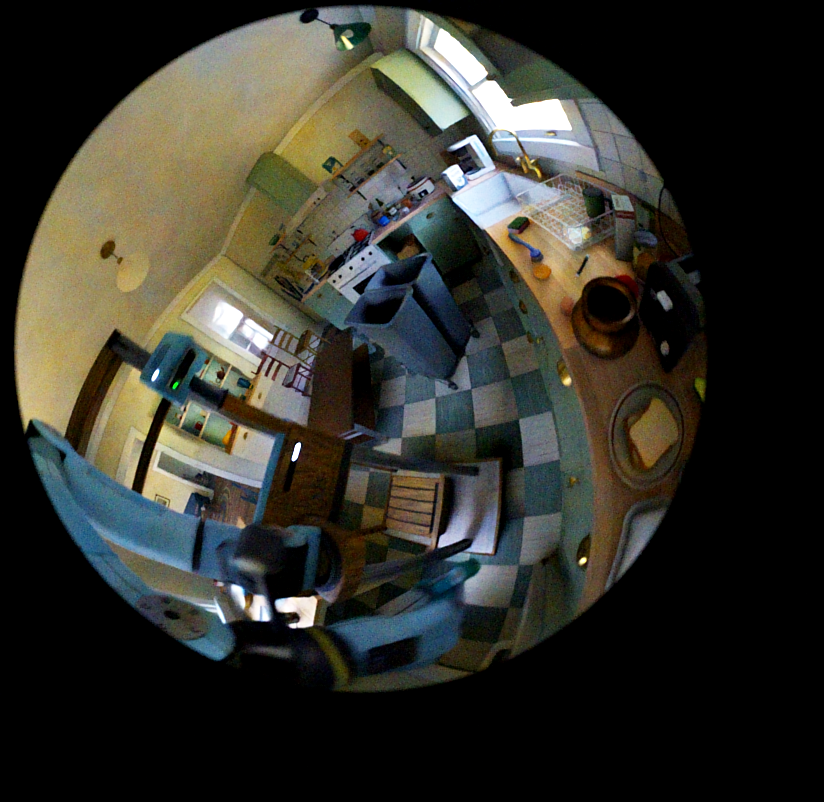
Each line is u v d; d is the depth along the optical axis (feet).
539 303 1.418
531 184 2.168
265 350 10.526
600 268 0.947
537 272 1.488
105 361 0.754
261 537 0.225
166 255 4.195
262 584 0.166
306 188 5.852
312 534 0.909
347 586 0.643
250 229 8.237
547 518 1.731
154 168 1.478
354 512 4.588
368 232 7.418
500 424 3.478
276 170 5.179
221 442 6.869
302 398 9.170
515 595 1.039
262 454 6.850
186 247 5.175
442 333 4.592
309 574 0.724
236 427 6.717
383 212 7.091
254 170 5.093
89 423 0.551
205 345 7.734
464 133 3.711
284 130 4.116
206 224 5.418
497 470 2.630
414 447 4.678
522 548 1.675
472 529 2.256
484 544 1.937
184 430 5.872
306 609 1.304
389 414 5.874
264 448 7.012
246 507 8.599
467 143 2.999
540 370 3.050
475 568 0.318
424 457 4.327
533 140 1.415
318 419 5.740
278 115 3.067
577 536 0.650
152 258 3.525
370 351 8.255
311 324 13.025
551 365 2.003
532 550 1.519
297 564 0.626
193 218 4.294
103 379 0.719
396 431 5.351
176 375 0.785
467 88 1.581
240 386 8.173
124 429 3.913
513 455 2.928
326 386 6.419
